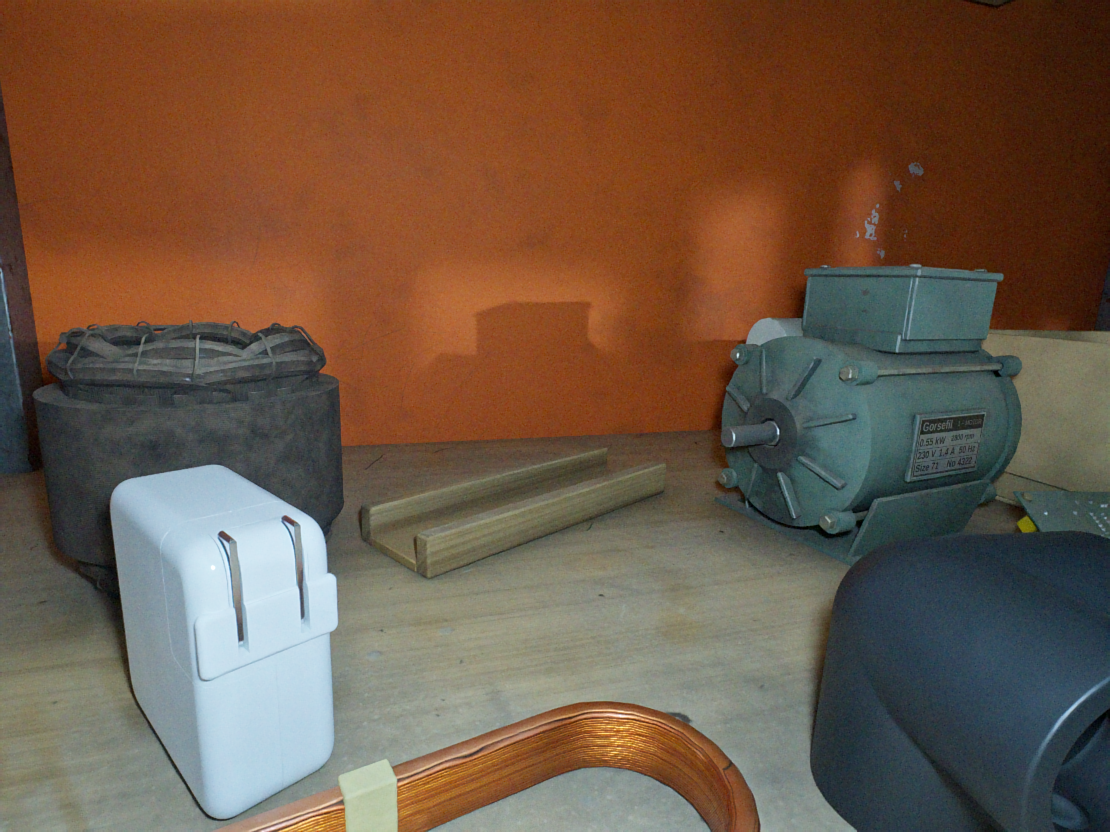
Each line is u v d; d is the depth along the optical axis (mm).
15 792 188
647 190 646
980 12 725
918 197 755
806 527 415
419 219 582
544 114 597
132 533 191
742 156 671
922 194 756
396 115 557
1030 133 788
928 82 724
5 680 238
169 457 263
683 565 359
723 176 669
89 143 493
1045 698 131
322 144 544
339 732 218
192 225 527
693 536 401
